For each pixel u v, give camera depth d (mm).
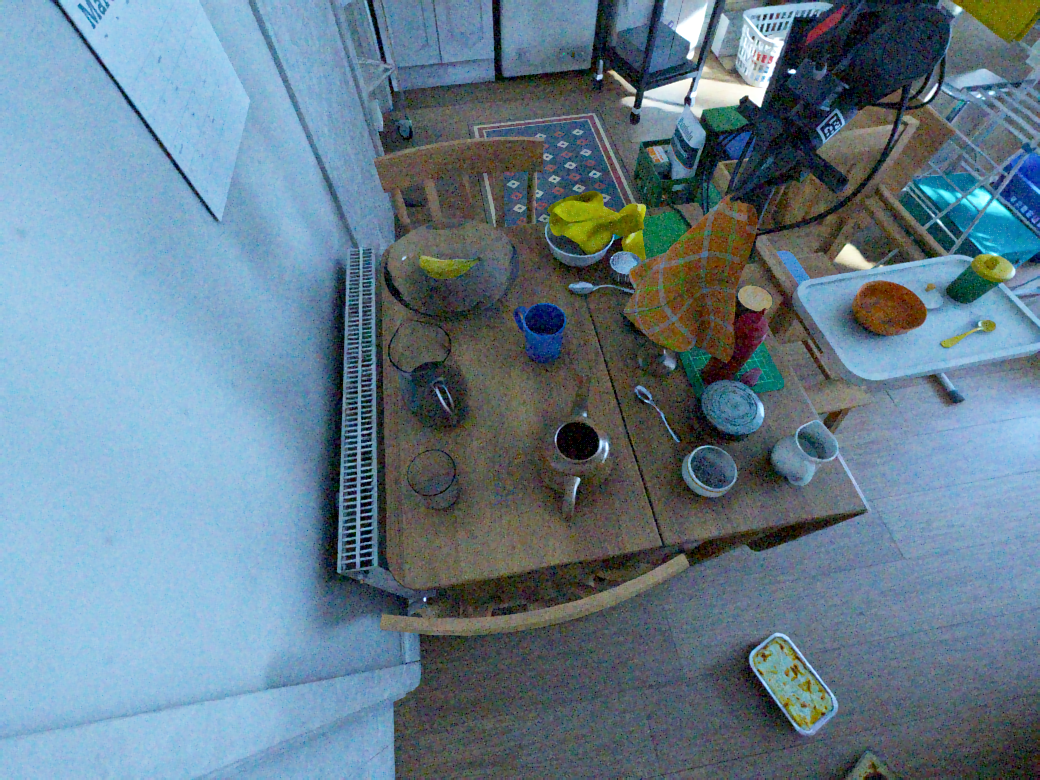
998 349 896
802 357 1789
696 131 1952
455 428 834
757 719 1213
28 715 285
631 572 727
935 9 419
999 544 1427
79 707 318
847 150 1065
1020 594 1354
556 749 1188
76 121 392
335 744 848
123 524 378
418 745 1197
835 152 1063
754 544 1118
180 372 478
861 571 1393
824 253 1336
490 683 1263
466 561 718
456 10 2484
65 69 389
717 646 1299
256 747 492
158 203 483
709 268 670
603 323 950
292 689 575
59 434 334
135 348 420
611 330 941
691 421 833
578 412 772
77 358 358
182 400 474
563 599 1367
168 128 510
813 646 1296
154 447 425
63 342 348
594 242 978
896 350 899
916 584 1373
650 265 811
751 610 1344
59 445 332
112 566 361
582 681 1262
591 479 691
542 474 724
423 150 1065
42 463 318
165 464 436
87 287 378
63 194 368
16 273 320
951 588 1366
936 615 1330
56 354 341
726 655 1288
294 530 680
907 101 578
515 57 2734
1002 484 1522
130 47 468
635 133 2563
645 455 801
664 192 2094
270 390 671
